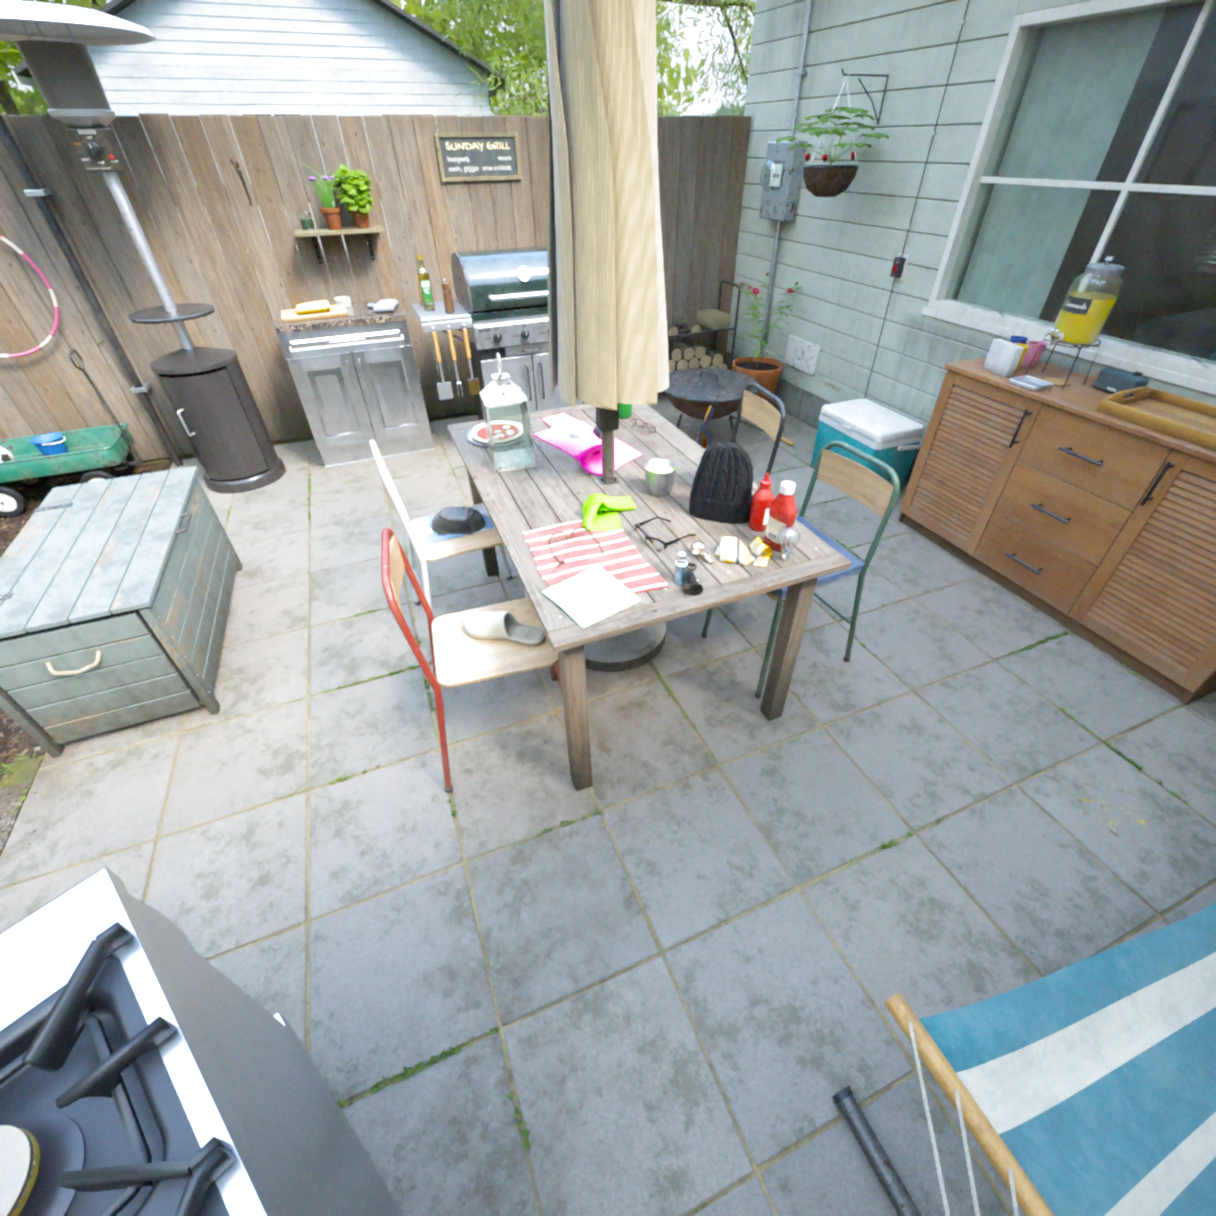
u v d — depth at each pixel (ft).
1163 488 6.741
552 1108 4.218
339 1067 4.416
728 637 8.191
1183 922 3.394
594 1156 4.016
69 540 6.994
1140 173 13.518
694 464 7.066
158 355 11.817
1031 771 6.418
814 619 8.481
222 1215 1.874
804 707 7.194
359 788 6.331
